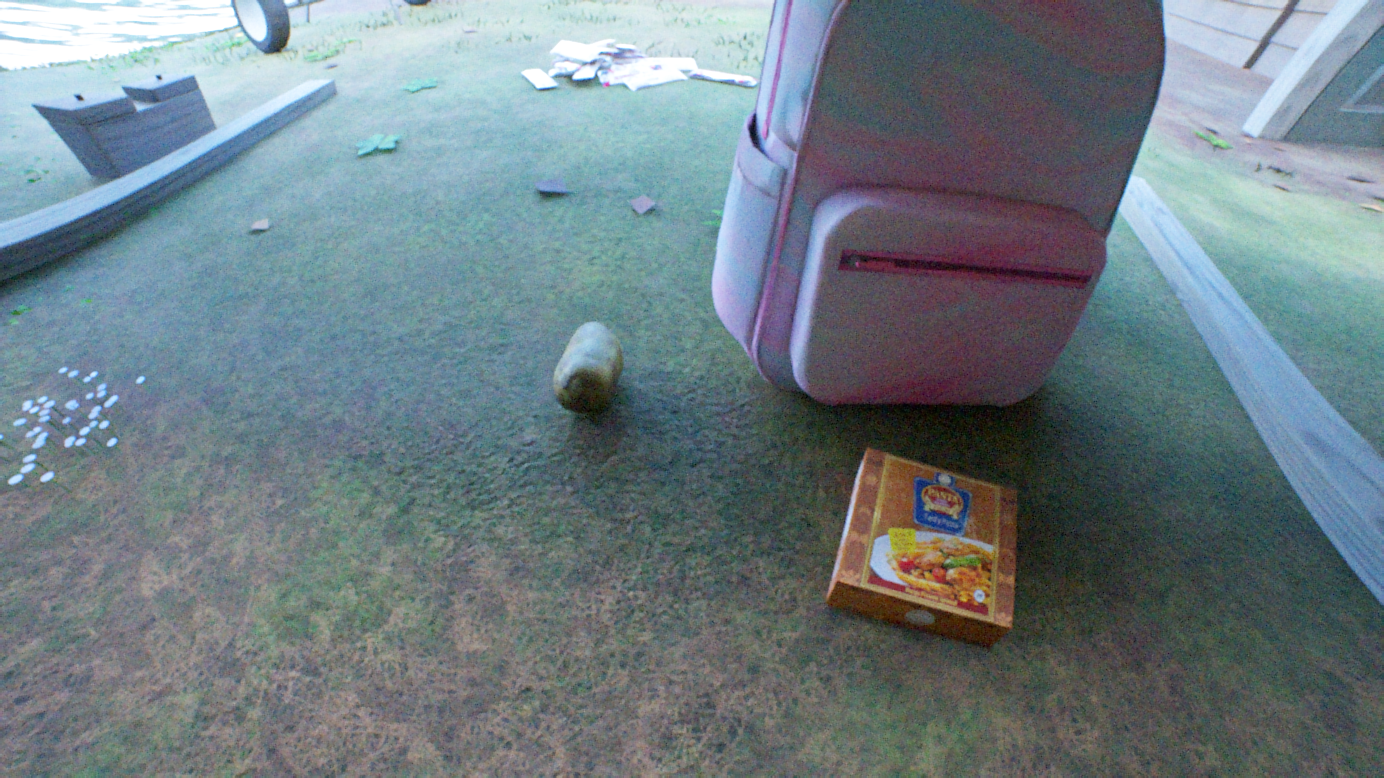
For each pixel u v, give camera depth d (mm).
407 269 707
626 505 488
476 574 435
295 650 372
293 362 583
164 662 349
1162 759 341
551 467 510
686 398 575
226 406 532
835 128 405
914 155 418
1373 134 1528
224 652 361
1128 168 418
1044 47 351
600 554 455
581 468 511
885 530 438
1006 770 342
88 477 454
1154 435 571
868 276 448
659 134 1024
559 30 1619
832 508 495
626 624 416
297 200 844
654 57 1398
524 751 346
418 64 1385
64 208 757
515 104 1129
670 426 550
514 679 381
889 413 575
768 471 520
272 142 1033
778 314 522
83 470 459
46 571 389
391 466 498
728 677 392
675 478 510
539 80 1199
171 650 356
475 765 336
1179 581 444
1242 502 508
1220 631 409
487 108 1114
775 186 448
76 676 338
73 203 771
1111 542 474
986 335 487
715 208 837
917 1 336
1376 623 417
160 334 606
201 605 384
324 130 1063
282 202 841
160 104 966
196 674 347
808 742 361
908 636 416
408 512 467
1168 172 1195
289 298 661
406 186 868
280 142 1030
